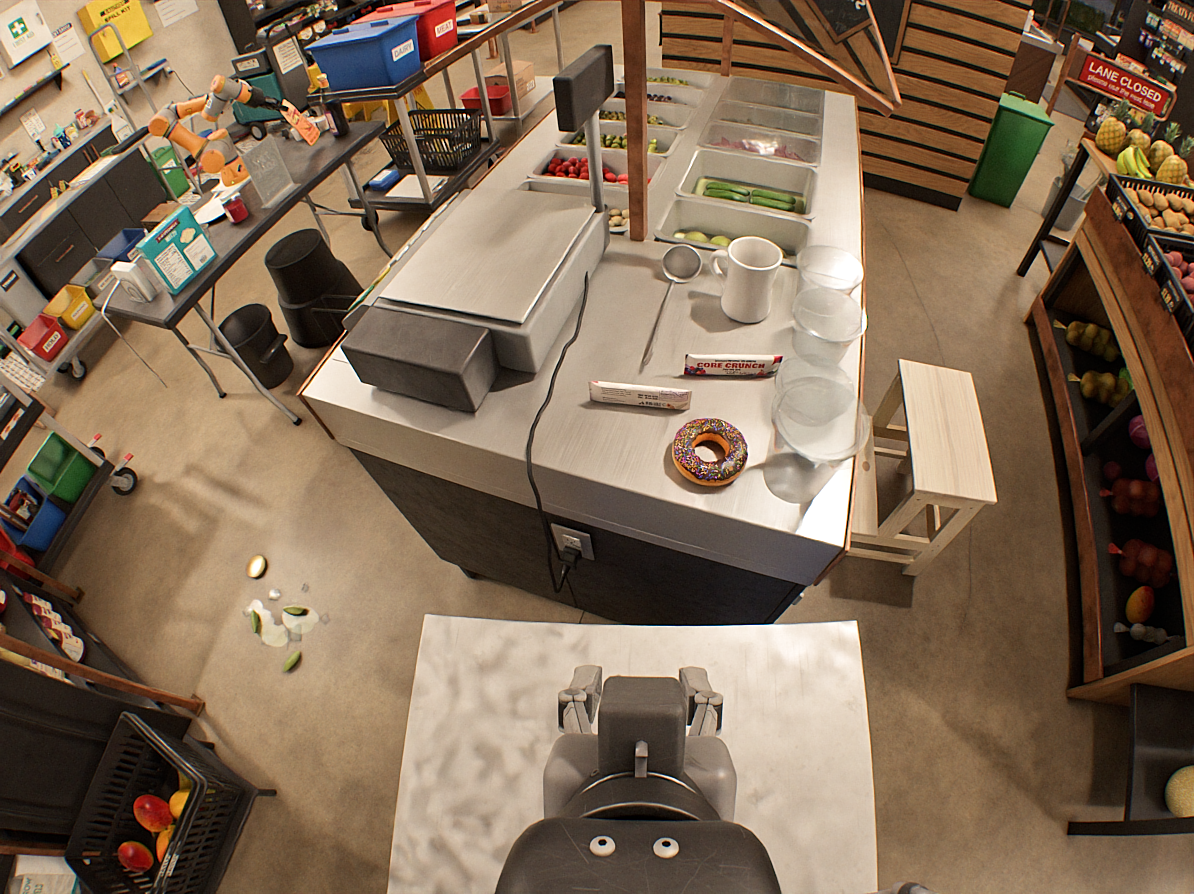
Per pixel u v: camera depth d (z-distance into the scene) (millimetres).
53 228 2439
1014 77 2792
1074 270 1663
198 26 3258
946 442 1122
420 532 1306
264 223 1478
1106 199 1339
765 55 2258
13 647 723
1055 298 1802
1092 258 1467
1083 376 1595
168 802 1015
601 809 102
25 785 704
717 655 628
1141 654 920
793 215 1044
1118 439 1474
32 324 2041
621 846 82
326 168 1649
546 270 797
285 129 1840
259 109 3557
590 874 76
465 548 1267
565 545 937
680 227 1148
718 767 128
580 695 202
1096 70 2353
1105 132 1420
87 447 1660
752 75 2372
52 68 2224
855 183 1129
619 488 714
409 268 831
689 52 2380
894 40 1931
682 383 806
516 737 586
